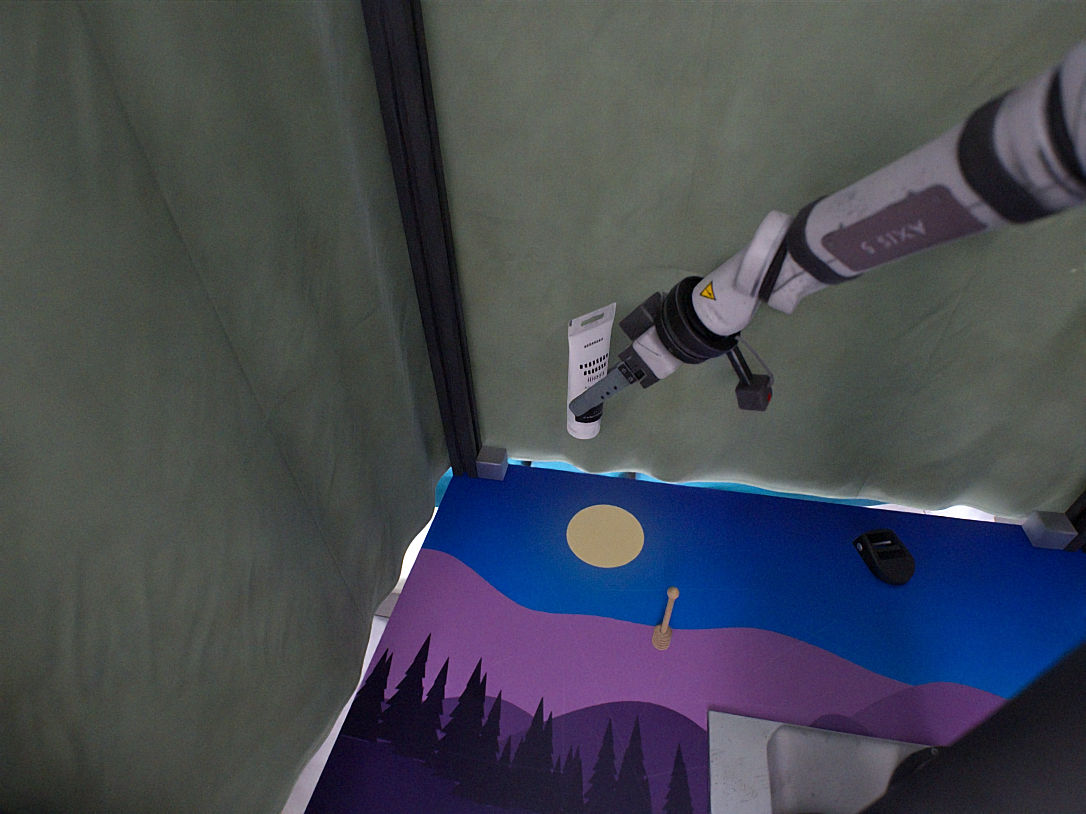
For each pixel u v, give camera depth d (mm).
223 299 361
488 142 547
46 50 225
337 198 461
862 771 338
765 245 349
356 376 539
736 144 501
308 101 409
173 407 312
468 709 558
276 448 426
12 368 230
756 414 708
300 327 434
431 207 552
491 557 705
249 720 428
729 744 516
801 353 636
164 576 326
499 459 795
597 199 558
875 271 553
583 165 544
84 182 247
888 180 257
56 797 264
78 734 282
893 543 685
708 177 526
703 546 708
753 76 464
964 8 406
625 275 611
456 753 526
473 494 791
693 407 704
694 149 518
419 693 572
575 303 649
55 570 264
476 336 718
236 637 394
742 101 477
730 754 509
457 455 790
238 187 354
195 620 356
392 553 657
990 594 636
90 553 281
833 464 725
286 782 491
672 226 572
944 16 413
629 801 490
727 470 778
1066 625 600
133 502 297
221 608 375
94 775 291
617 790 497
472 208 603
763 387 438
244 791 432
